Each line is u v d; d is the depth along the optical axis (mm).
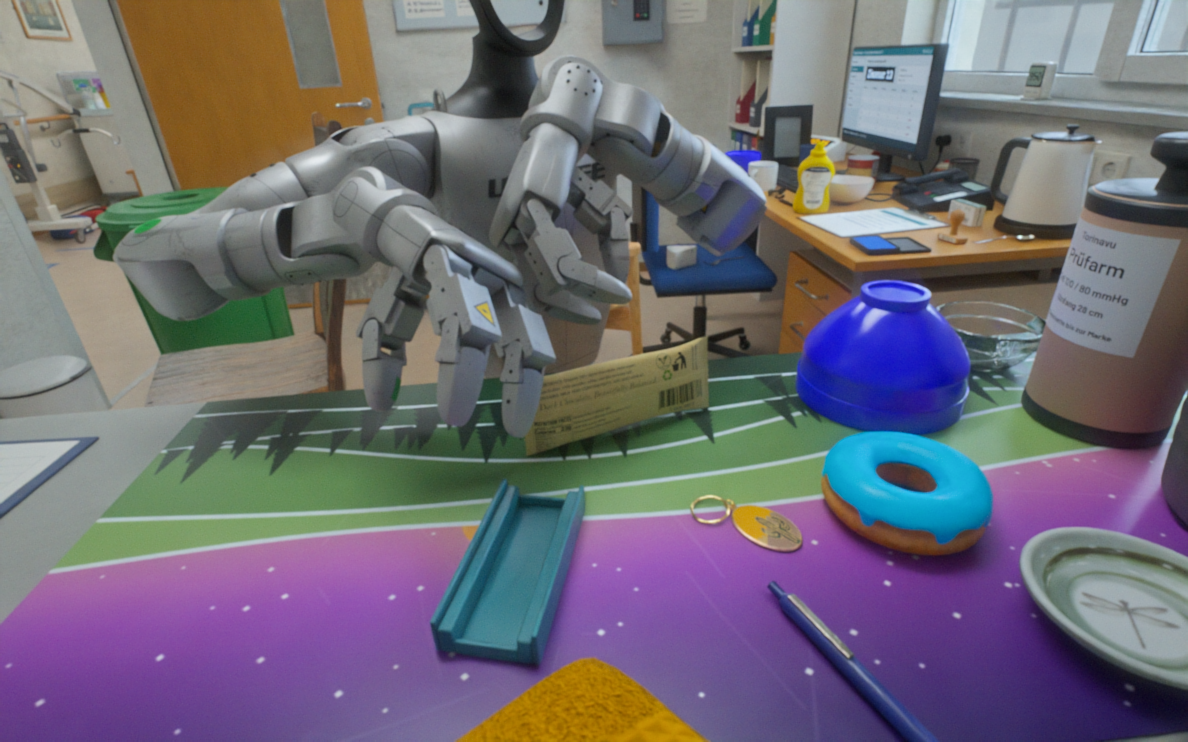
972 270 1412
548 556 341
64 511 425
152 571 367
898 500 341
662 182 503
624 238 456
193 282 467
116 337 3109
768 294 3129
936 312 465
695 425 483
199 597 347
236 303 2444
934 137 2150
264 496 427
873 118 2118
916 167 2265
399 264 353
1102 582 316
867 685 272
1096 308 409
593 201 453
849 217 1663
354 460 461
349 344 2894
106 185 5934
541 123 445
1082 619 296
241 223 439
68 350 2250
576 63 457
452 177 546
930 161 2183
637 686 263
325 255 434
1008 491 396
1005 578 332
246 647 315
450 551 370
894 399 447
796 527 371
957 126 2030
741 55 3163
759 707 274
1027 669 284
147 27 2718
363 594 343
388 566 361
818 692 279
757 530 371
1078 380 430
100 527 405
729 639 306
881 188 1995
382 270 3308
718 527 378
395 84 3103
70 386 1891
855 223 1604
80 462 479
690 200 514
